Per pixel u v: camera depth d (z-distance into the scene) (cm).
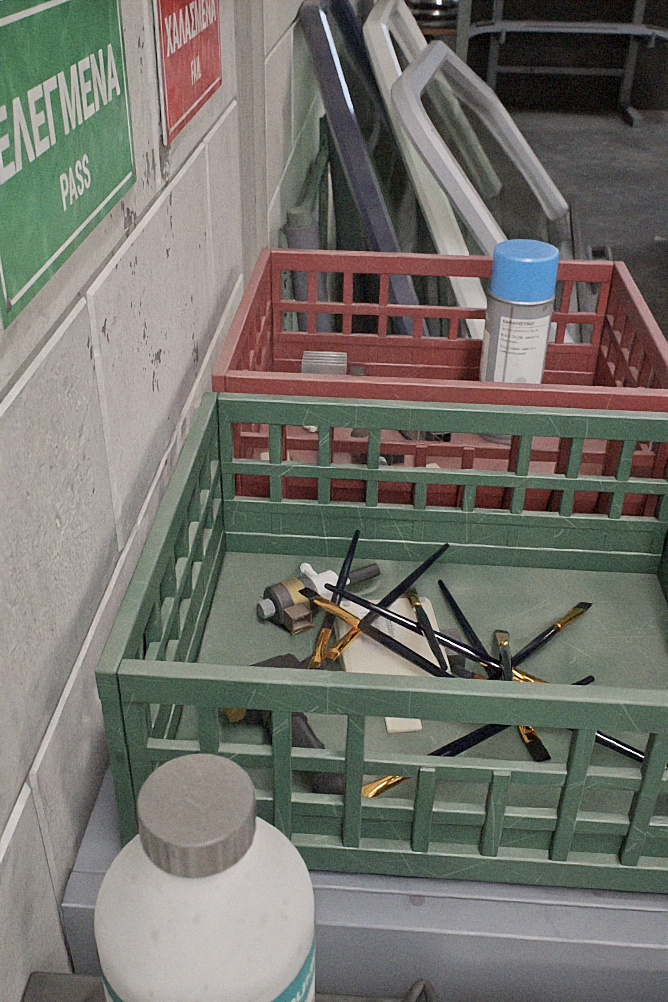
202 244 93.4
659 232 461.7
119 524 68.8
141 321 71.7
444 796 63.5
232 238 110.8
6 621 48.5
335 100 152.2
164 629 63.2
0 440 46.6
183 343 86.9
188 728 68.1
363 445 84.6
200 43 85.4
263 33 127.6
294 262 108.6
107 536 65.9
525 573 83.8
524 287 93.3
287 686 51.0
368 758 54.3
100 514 63.9
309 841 58.1
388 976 59.4
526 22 642.8
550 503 86.4
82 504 59.9
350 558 79.6
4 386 47.3
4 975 50.3
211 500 78.5
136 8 66.5
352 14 208.5
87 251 58.5
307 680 51.0
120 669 51.4
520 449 78.7
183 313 86.3
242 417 78.7
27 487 50.4
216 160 98.5
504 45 685.1
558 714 50.8
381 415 77.7
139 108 68.6
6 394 47.7
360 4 349.7
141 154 69.7
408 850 57.7
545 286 93.8
